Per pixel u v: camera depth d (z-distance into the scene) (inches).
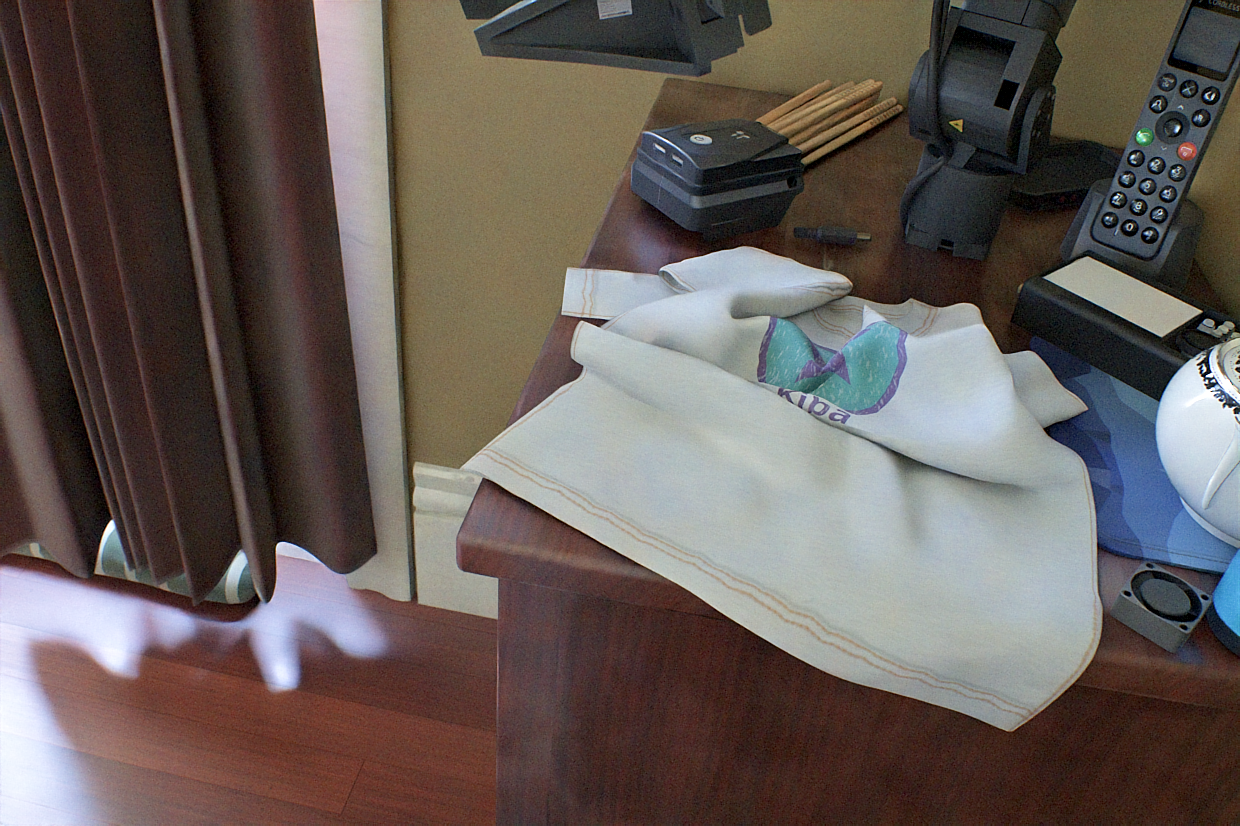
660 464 18.07
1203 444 16.68
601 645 18.06
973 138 23.91
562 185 40.78
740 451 18.48
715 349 20.03
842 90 35.02
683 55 15.01
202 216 37.59
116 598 53.62
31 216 38.61
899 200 28.85
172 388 42.85
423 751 48.02
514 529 16.56
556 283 43.42
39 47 34.14
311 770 46.58
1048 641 15.50
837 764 18.89
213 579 49.57
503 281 43.79
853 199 28.58
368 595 55.63
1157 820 18.39
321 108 38.07
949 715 17.64
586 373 20.06
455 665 52.35
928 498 17.81
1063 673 15.60
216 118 39.38
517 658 18.65
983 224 25.75
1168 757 17.38
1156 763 17.51
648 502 17.22
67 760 45.54
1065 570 16.78
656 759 19.70
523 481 17.38
